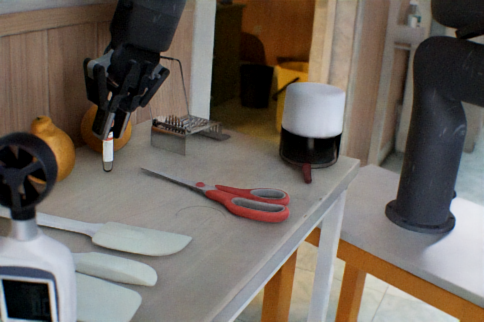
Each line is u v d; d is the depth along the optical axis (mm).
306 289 1914
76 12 723
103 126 662
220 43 3939
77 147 795
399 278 818
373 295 1900
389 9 2267
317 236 927
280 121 3545
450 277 762
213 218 608
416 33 2216
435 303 777
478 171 3185
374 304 1848
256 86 4022
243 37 5263
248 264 523
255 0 5099
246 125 3686
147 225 581
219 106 4084
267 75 4011
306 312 1785
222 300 465
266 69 4194
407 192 902
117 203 624
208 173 729
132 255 521
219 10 3778
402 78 3268
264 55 5222
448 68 802
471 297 729
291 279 1037
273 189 667
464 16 767
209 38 1062
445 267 788
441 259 810
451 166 866
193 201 645
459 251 837
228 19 3965
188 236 553
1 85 638
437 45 824
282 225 605
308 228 638
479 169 3220
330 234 847
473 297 726
